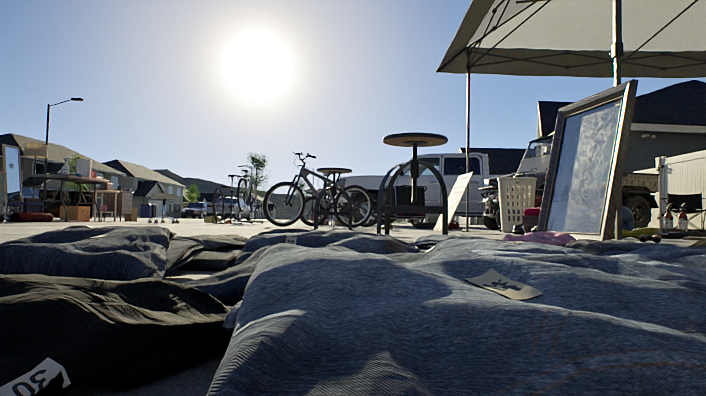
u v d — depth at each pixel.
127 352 0.303
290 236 1.104
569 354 0.228
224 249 1.248
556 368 0.222
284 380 0.215
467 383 0.215
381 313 0.274
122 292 0.392
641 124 14.287
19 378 0.262
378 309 0.281
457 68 6.359
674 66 6.025
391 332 0.260
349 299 0.304
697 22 5.638
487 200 7.450
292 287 0.319
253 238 1.093
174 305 0.387
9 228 3.747
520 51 6.124
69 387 0.270
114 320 0.312
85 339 0.292
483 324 0.255
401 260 0.445
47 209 9.989
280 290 0.318
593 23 5.672
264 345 0.232
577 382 0.214
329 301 0.294
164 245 0.874
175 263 0.816
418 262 0.381
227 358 0.228
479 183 12.160
